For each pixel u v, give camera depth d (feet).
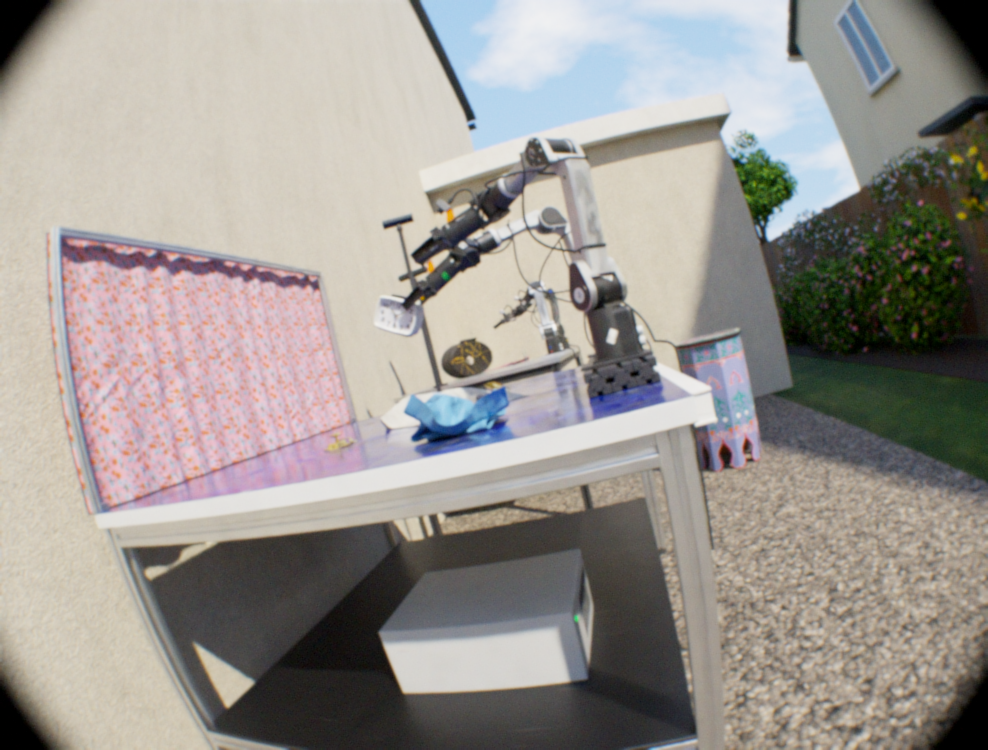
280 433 5.297
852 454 6.753
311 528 2.272
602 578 4.234
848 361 14.037
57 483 2.761
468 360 10.679
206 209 5.232
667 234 13.838
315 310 6.568
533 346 14.914
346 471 2.240
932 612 2.643
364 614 4.588
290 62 7.781
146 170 4.241
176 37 4.658
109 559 3.052
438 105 20.113
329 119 9.129
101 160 3.585
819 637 3.191
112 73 3.622
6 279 2.510
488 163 14.291
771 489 6.770
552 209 4.534
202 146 5.229
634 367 2.599
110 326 3.201
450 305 14.650
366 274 9.503
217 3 5.530
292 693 3.202
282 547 5.332
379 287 9.981
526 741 2.326
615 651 3.037
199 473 3.887
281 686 3.319
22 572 2.194
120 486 3.004
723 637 3.804
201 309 4.407
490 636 2.905
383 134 12.223
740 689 3.027
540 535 5.793
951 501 3.981
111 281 3.271
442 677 3.002
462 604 3.264
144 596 2.705
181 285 4.147
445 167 14.566
